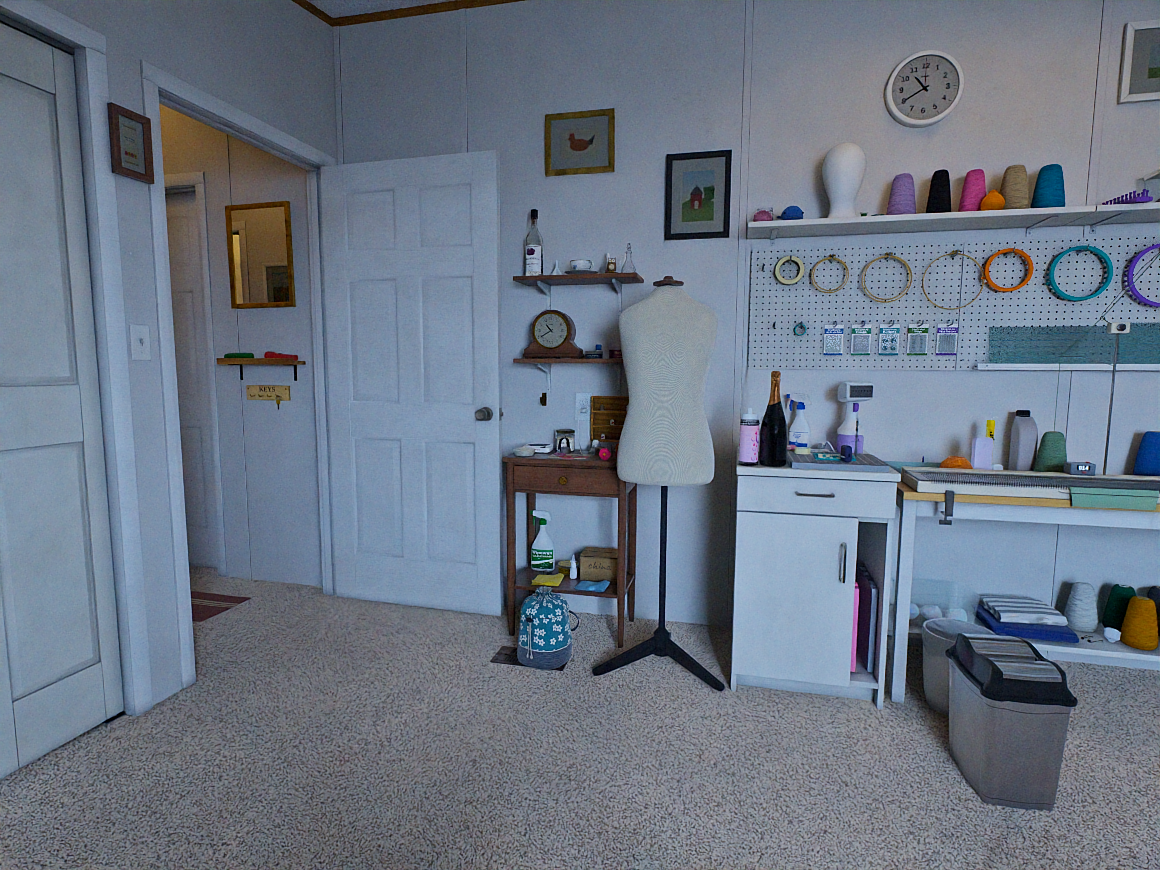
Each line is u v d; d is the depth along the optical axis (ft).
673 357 7.044
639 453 7.298
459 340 9.036
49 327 5.876
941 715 6.788
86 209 6.180
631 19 8.522
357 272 9.367
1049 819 5.255
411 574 9.644
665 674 7.665
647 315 7.238
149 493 6.795
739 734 6.417
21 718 5.740
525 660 7.758
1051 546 7.967
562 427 9.348
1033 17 7.441
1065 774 5.822
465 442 9.178
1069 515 6.474
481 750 6.155
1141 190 7.363
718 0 8.239
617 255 8.893
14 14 5.428
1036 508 6.539
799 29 8.047
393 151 9.537
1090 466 6.606
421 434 9.351
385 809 5.317
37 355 5.783
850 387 7.686
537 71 8.896
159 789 5.545
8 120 5.498
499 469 9.069
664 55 8.469
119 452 6.425
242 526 10.914
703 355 7.112
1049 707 5.213
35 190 5.724
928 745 6.251
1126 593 7.427
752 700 7.088
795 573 6.903
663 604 7.751
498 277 8.806
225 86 7.622
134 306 6.561
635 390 7.342
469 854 4.843
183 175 10.426
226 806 5.343
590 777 5.733
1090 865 4.765
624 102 8.656
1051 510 6.508
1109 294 7.486
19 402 5.646
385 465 9.581
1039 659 5.560
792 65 8.109
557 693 7.205
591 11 8.636
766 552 6.954
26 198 5.655
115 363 6.350
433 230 8.972
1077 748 6.217
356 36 9.489
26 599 5.754
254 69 8.063
